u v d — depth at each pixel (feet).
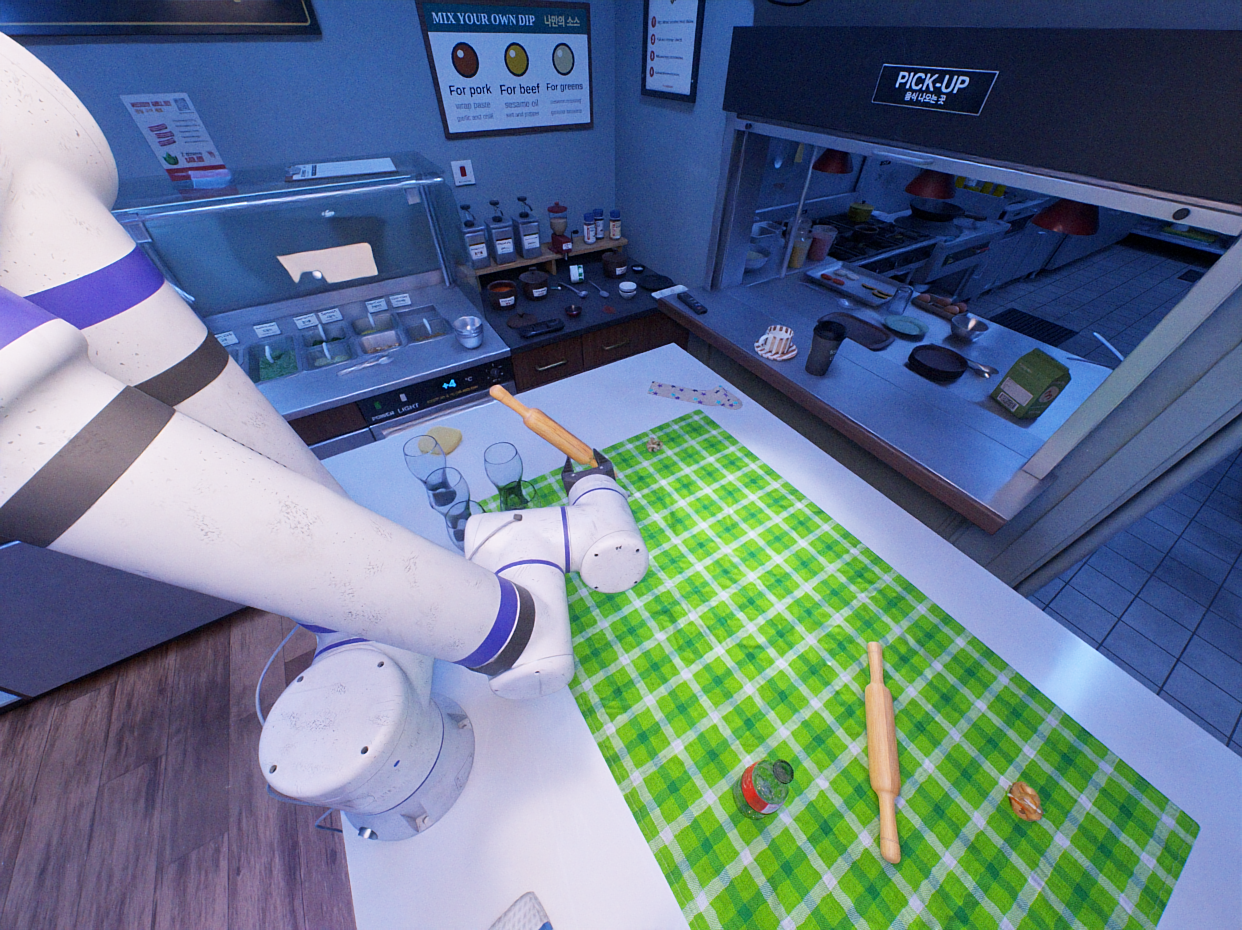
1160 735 2.405
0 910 3.751
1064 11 2.586
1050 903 1.922
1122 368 2.828
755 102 4.265
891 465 3.760
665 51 5.227
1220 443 2.785
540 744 2.353
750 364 4.772
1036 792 2.214
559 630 1.656
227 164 4.682
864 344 5.182
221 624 5.665
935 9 3.074
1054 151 2.686
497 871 1.988
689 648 2.732
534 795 2.193
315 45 4.503
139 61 3.972
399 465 3.853
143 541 0.792
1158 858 2.030
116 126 4.126
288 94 4.612
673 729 2.410
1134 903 1.921
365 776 1.556
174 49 4.039
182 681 5.156
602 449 4.031
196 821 4.234
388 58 4.855
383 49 4.790
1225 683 5.275
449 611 1.273
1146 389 2.895
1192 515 7.197
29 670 4.471
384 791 1.713
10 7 3.429
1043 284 14.124
